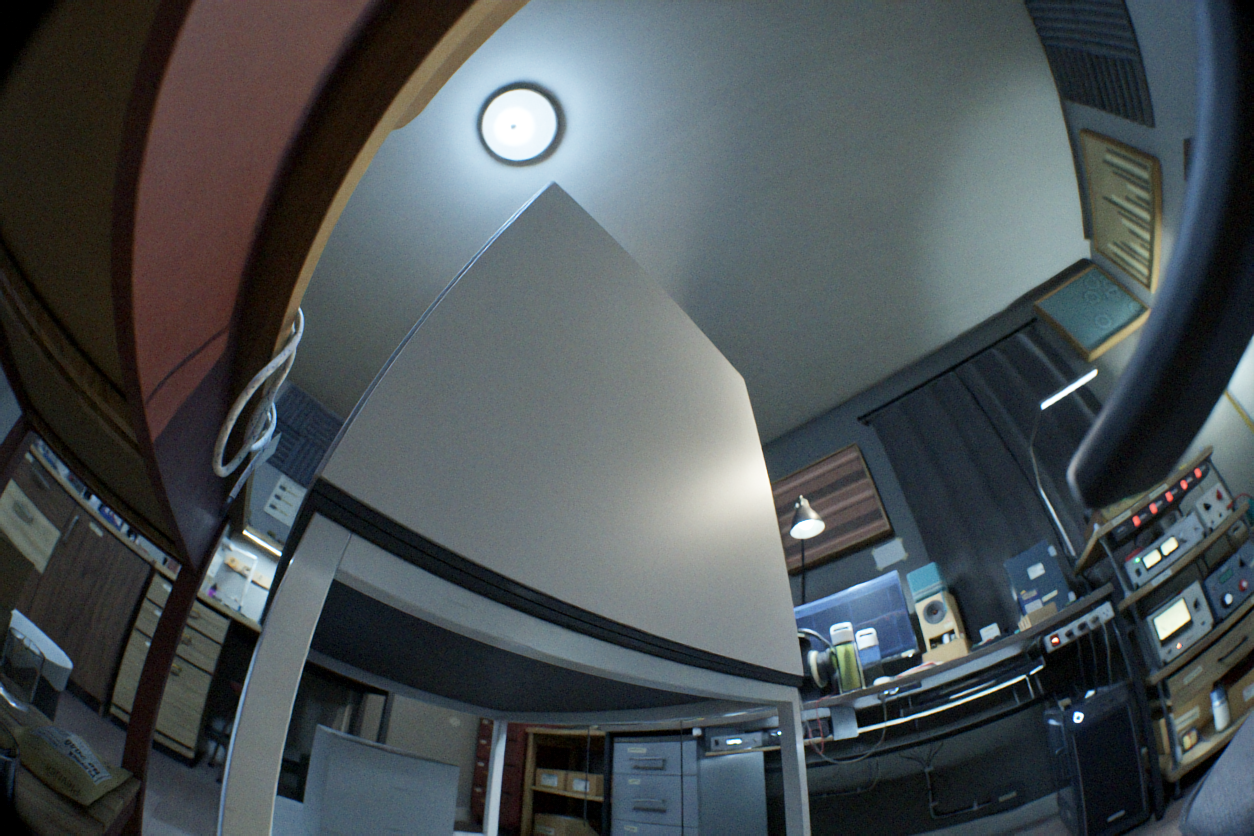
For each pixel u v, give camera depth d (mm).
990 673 789
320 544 264
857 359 2205
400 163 1415
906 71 1087
